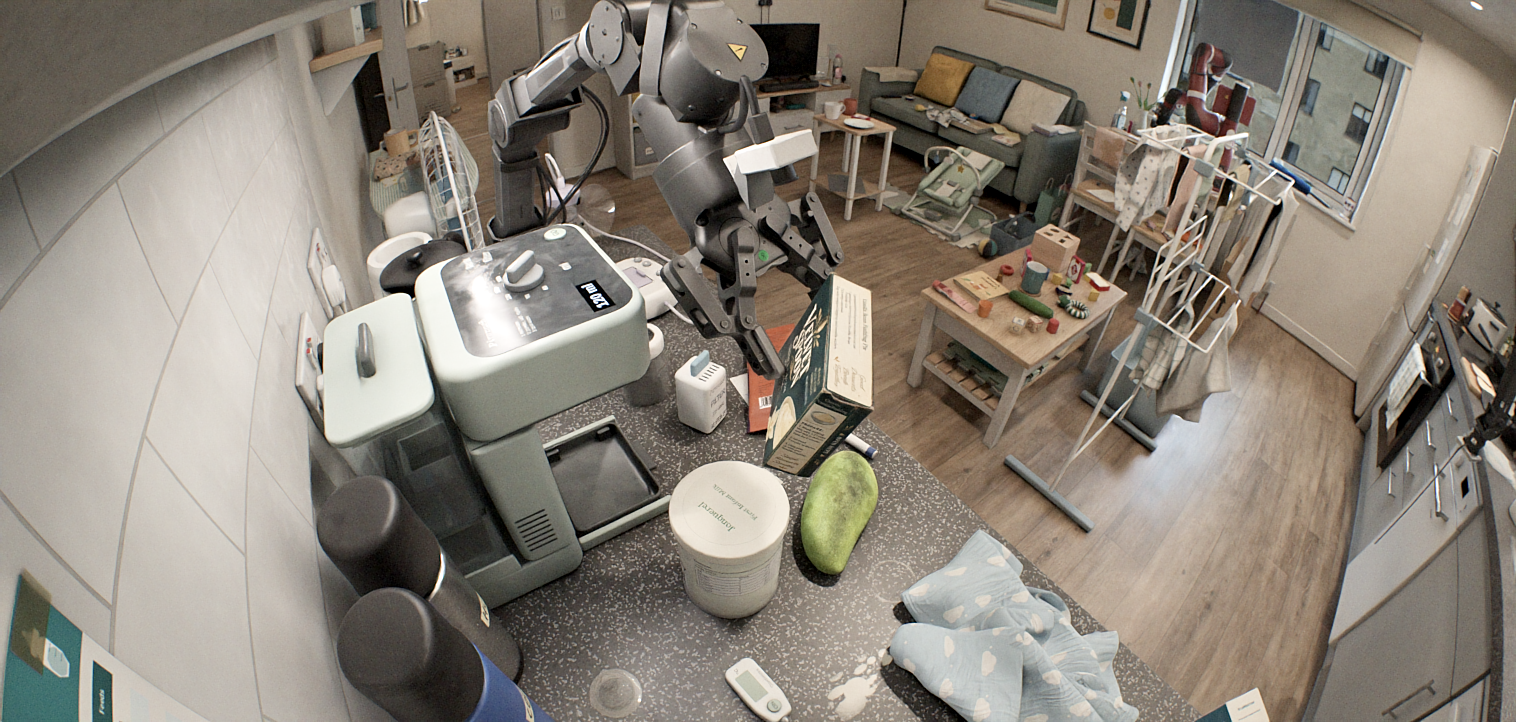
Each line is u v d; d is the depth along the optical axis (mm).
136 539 115
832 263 430
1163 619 1387
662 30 317
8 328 58
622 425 716
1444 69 1241
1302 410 2165
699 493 489
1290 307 2701
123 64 62
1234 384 2297
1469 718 316
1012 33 3671
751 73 323
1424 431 1201
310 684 211
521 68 4309
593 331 407
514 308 414
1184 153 1048
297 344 449
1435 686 480
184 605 132
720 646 502
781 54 3789
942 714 452
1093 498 1766
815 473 676
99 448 106
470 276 449
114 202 138
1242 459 1905
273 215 451
